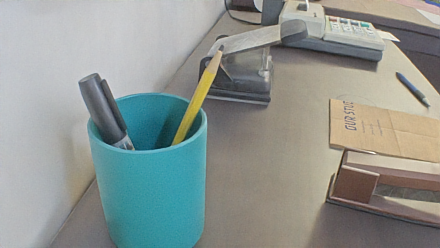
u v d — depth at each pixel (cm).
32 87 23.9
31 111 24.2
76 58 29.8
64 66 28.0
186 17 65.4
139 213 21.4
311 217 28.9
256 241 26.4
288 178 33.5
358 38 65.0
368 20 97.6
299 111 46.1
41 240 26.5
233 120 43.1
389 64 67.1
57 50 26.5
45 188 27.0
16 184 23.0
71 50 28.7
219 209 29.4
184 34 65.8
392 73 62.4
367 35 66.5
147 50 47.7
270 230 27.5
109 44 35.9
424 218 27.4
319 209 29.8
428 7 137.6
